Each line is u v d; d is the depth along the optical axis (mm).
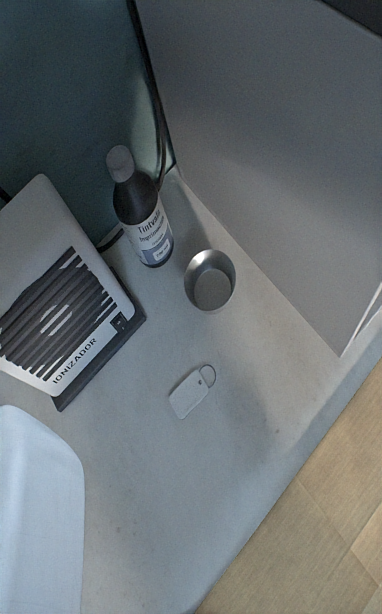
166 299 486
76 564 101
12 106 358
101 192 497
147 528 396
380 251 250
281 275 422
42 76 362
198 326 463
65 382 444
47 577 89
